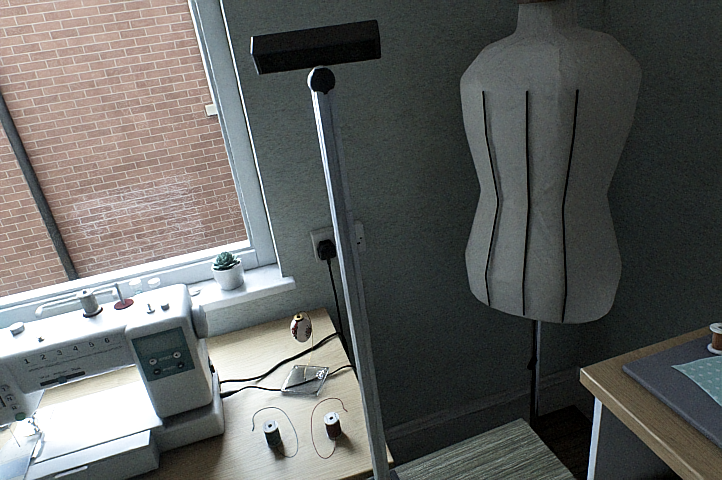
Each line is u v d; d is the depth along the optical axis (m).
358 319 0.625
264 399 1.135
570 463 1.726
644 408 0.781
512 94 0.978
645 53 1.284
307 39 0.480
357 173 1.353
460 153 1.419
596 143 0.963
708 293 1.271
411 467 0.811
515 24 1.321
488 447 0.827
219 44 1.228
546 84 0.938
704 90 1.153
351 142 1.315
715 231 1.211
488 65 1.014
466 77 1.063
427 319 1.613
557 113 0.952
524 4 0.983
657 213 1.368
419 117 1.343
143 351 0.935
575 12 0.963
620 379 0.841
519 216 1.106
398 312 1.570
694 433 0.729
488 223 1.168
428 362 1.685
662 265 1.393
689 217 1.272
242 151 1.342
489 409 1.830
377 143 1.337
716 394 0.772
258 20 1.142
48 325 0.967
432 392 1.743
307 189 1.330
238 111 1.301
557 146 0.984
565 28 0.959
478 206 1.207
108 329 0.929
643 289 1.484
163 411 0.999
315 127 1.273
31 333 0.948
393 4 1.213
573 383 1.909
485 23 1.296
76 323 0.960
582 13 1.363
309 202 1.345
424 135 1.367
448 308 1.621
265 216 1.430
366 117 1.301
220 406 1.076
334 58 0.490
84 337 0.918
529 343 1.788
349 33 0.478
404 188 1.411
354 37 0.475
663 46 1.229
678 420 0.753
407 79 1.294
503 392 1.833
